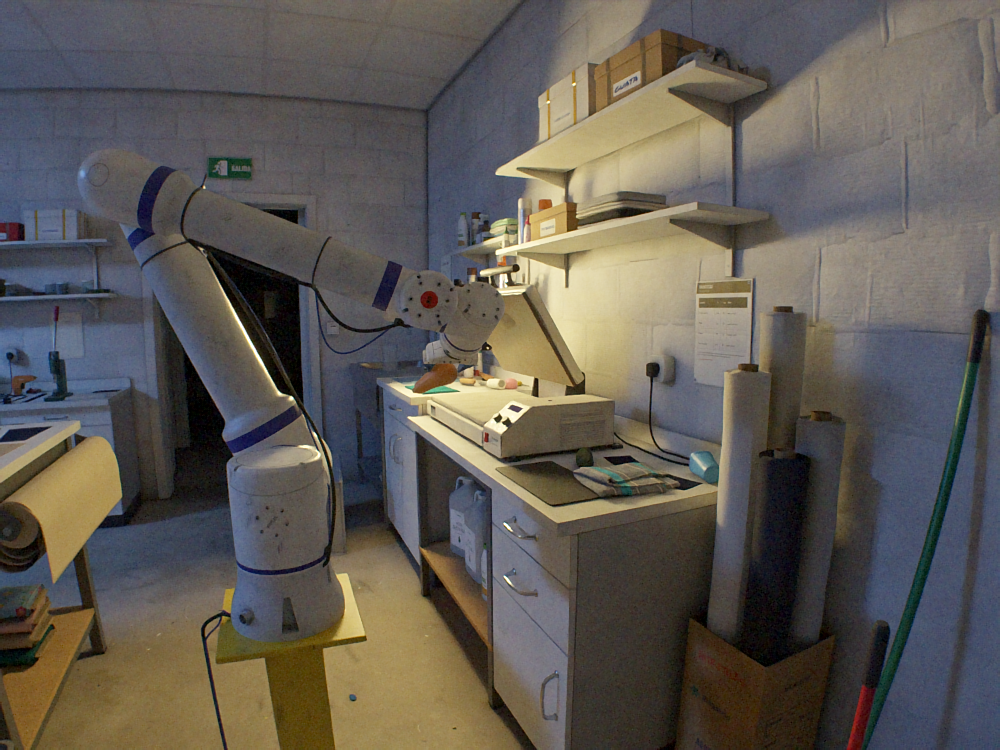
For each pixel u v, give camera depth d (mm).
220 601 2292
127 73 2976
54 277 3172
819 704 1194
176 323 961
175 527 3098
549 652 1294
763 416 1162
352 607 950
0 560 1083
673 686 1364
